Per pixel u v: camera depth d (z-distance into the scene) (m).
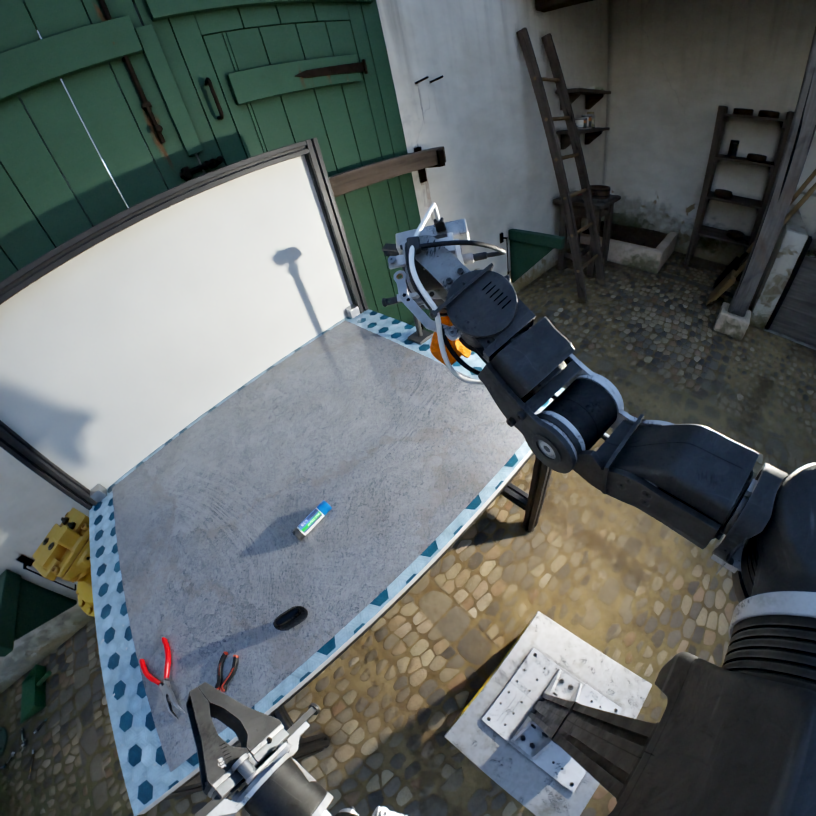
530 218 2.388
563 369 0.289
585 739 0.239
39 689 0.949
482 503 0.607
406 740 0.832
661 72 1.920
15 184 0.557
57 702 0.938
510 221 2.236
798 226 1.398
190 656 0.468
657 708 0.728
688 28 1.549
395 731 0.858
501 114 1.701
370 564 0.561
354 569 0.559
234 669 0.443
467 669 0.971
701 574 0.974
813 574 0.100
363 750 0.823
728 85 1.630
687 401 1.554
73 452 0.729
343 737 0.859
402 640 1.085
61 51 0.466
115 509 0.764
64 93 0.534
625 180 2.814
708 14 1.387
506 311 0.271
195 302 0.844
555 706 0.442
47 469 0.659
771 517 0.135
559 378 0.286
